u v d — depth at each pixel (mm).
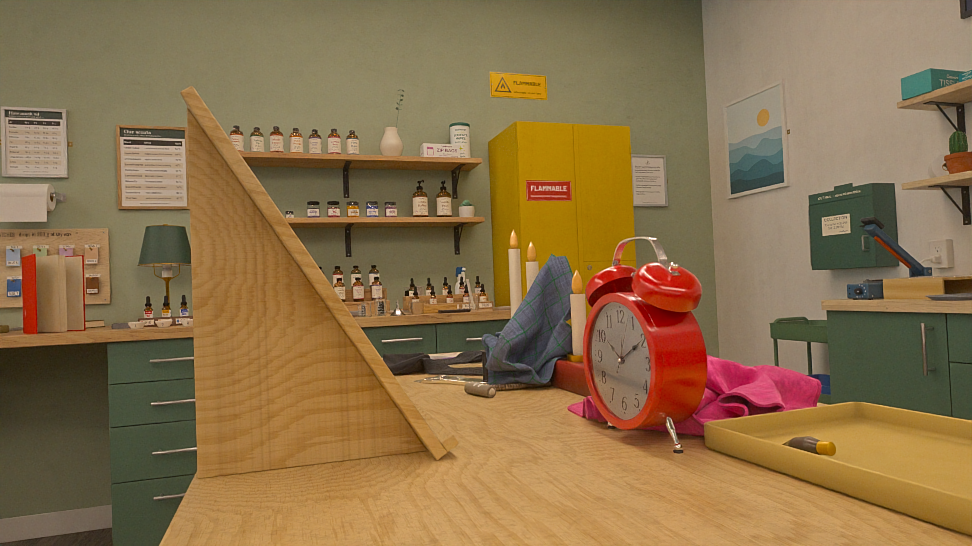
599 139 3115
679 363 473
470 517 361
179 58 2932
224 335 470
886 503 344
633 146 3682
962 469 401
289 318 485
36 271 2304
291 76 3088
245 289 476
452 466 467
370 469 468
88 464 2758
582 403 676
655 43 3755
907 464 417
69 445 2738
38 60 2754
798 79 3169
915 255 2612
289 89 3082
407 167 3187
